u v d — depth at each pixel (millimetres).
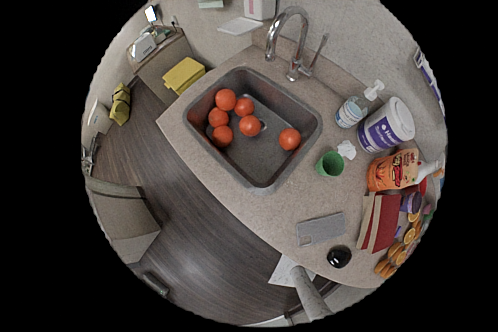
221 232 1046
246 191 347
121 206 643
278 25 199
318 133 397
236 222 1082
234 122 566
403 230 276
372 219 269
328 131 404
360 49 274
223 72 479
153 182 1161
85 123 712
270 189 346
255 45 537
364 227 277
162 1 456
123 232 458
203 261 933
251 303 754
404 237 250
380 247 215
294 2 271
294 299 773
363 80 348
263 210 332
